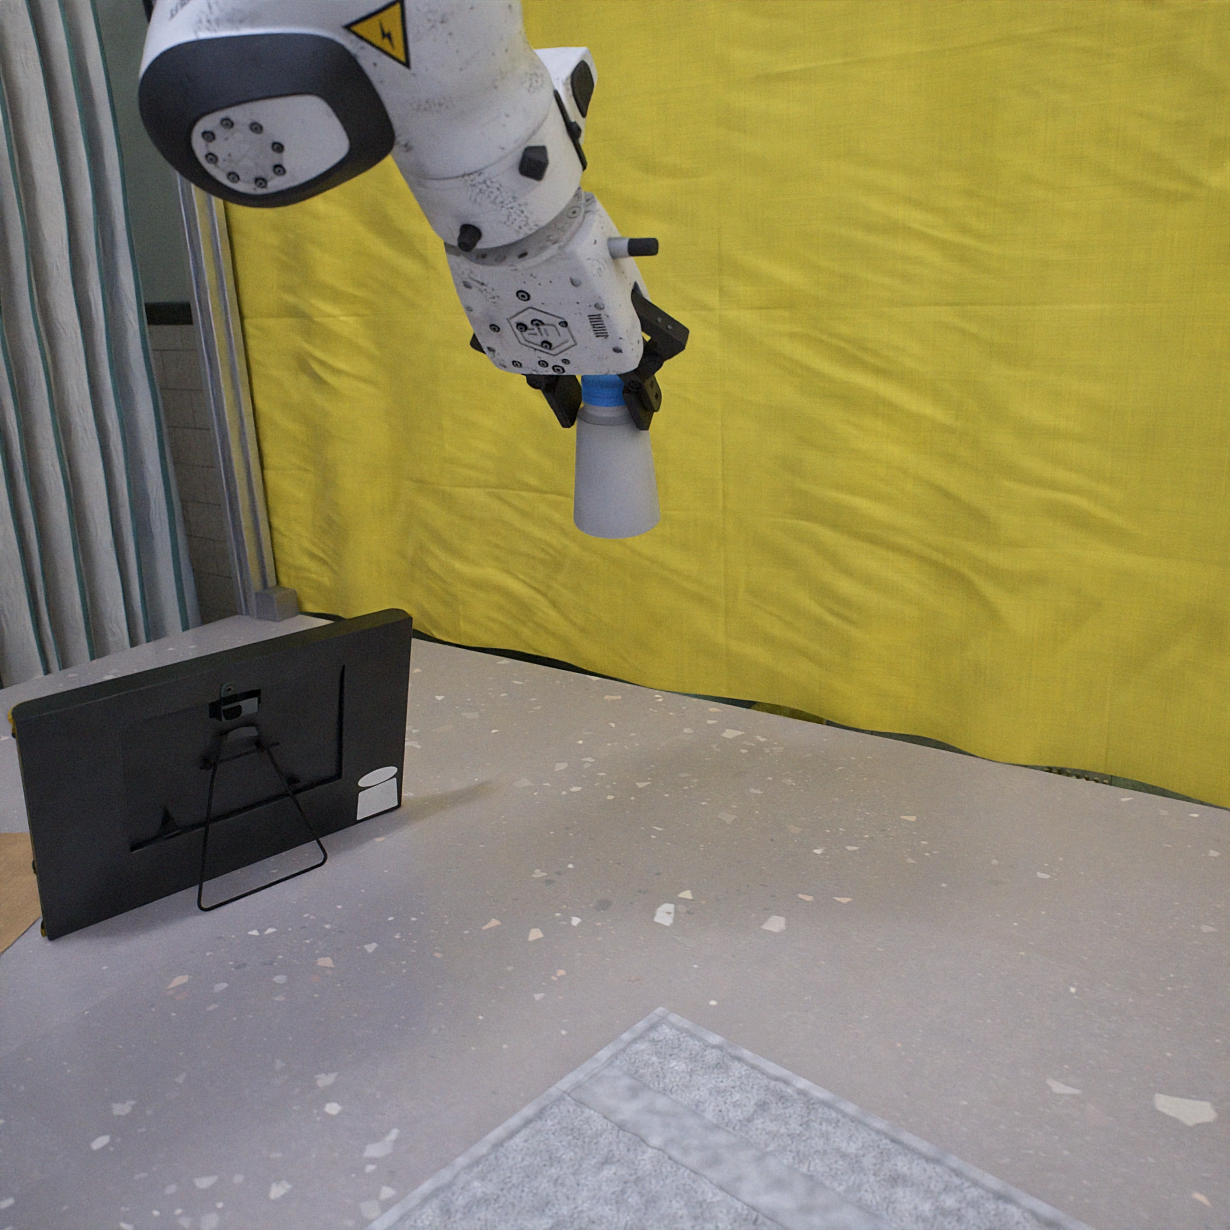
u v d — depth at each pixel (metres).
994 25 0.813
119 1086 0.613
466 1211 0.515
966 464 0.910
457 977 0.694
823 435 0.978
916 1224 0.497
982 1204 0.506
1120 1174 0.524
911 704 1.003
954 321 0.892
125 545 1.607
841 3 0.869
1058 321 0.836
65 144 1.432
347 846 0.860
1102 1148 0.539
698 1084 0.588
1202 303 0.782
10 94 1.382
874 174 0.891
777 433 1.008
